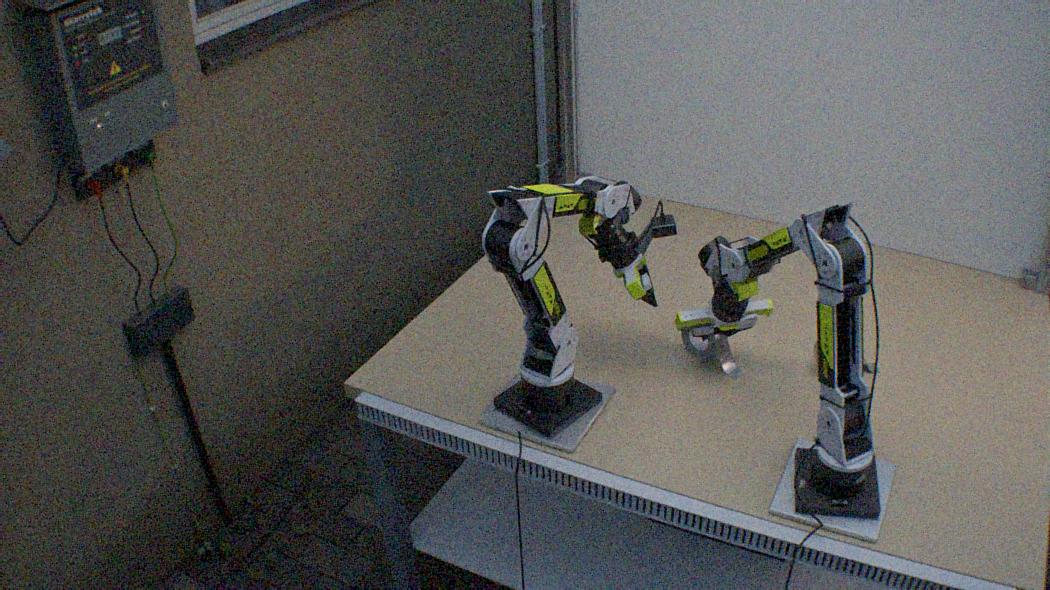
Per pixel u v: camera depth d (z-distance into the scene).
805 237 1.238
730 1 1.924
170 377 2.091
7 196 1.542
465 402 1.624
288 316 2.471
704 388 1.621
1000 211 1.831
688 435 1.513
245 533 2.330
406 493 2.454
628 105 2.204
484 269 2.029
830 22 1.828
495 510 2.066
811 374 1.636
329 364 2.703
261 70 2.131
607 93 2.216
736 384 1.625
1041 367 1.595
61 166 1.595
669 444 1.497
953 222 1.910
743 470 1.429
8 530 1.684
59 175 1.596
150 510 2.105
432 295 3.175
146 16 1.631
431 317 1.870
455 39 2.907
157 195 1.923
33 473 1.734
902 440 1.456
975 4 1.627
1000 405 1.508
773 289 1.899
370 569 2.218
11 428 1.659
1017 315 1.759
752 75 1.994
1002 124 1.729
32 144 1.568
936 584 1.186
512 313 1.868
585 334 1.790
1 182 1.520
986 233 1.877
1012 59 1.643
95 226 1.775
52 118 1.578
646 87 2.152
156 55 1.687
